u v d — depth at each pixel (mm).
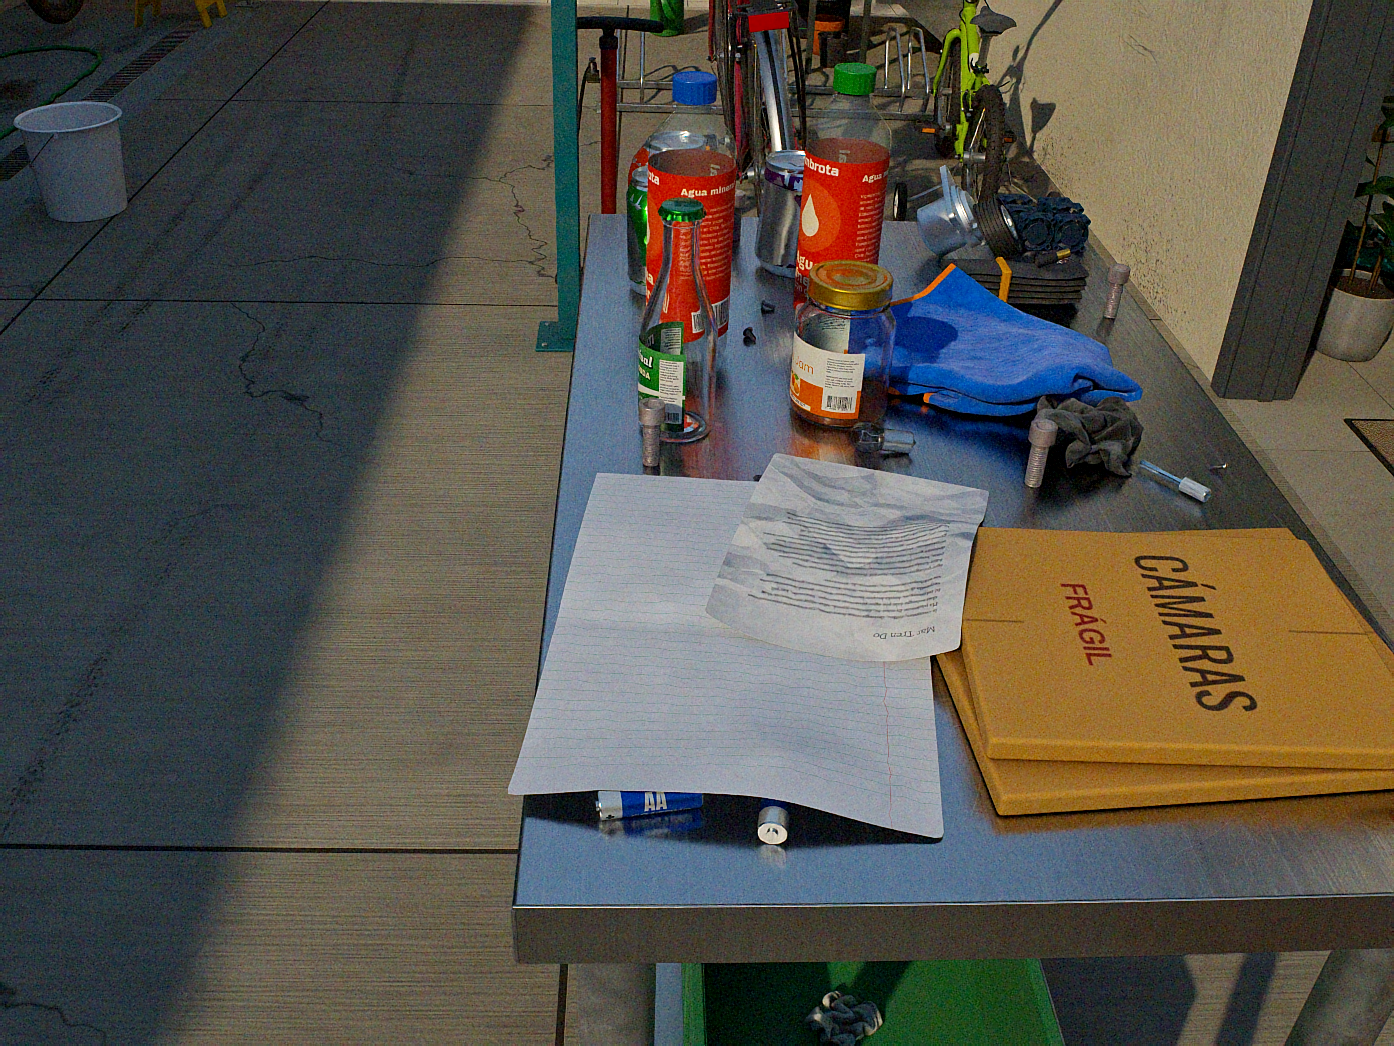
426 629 2051
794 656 710
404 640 2026
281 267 3240
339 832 1688
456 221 3548
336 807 1724
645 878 577
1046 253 1118
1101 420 913
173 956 1511
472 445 2537
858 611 739
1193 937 593
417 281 3195
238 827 1686
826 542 791
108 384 2691
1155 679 663
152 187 3702
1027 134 4325
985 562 746
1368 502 2495
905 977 1258
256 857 1645
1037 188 3988
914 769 639
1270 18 2616
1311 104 2475
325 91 4589
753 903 568
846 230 980
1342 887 586
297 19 5523
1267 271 2670
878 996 1239
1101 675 665
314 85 4651
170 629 2023
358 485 2398
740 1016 1214
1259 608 719
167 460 2446
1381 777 632
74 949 1511
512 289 3175
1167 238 3154
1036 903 574
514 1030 1451
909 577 752
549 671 692
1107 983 1535
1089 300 1145
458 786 1767
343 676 1948
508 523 2313
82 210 3439
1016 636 689
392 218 3551
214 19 5470
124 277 3157
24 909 1555
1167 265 3154
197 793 1733
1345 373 2979
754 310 1095
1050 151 4077
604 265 1165
